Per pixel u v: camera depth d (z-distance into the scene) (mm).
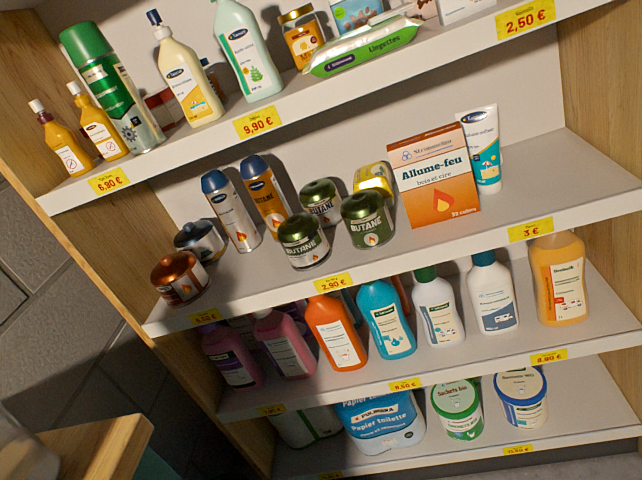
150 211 1006
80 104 698
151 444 1115
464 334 920
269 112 599
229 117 649
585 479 1012
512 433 1032
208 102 660
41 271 951
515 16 511
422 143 687
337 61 583
